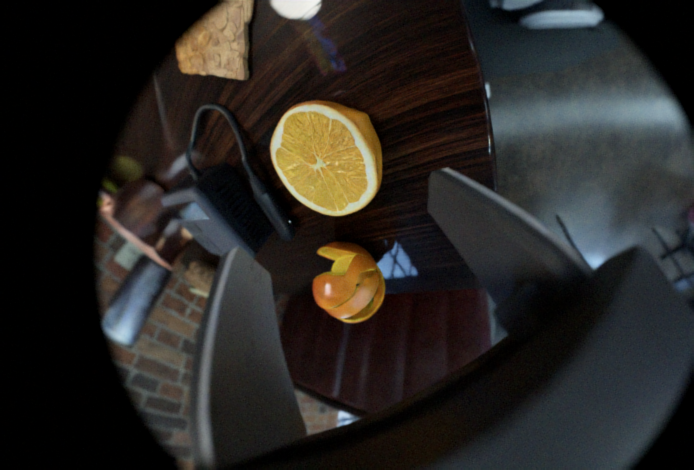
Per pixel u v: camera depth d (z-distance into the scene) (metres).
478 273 0.060
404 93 0.081
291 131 0.076
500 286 0.051
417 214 0.153
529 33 0.255
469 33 0.051
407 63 0.067
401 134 0.101
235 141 0.105
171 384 0.348
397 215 0.157
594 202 0.774
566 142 0.591
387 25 0.052
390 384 0.556
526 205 0.921
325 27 0.051
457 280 0.233
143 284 0.209
